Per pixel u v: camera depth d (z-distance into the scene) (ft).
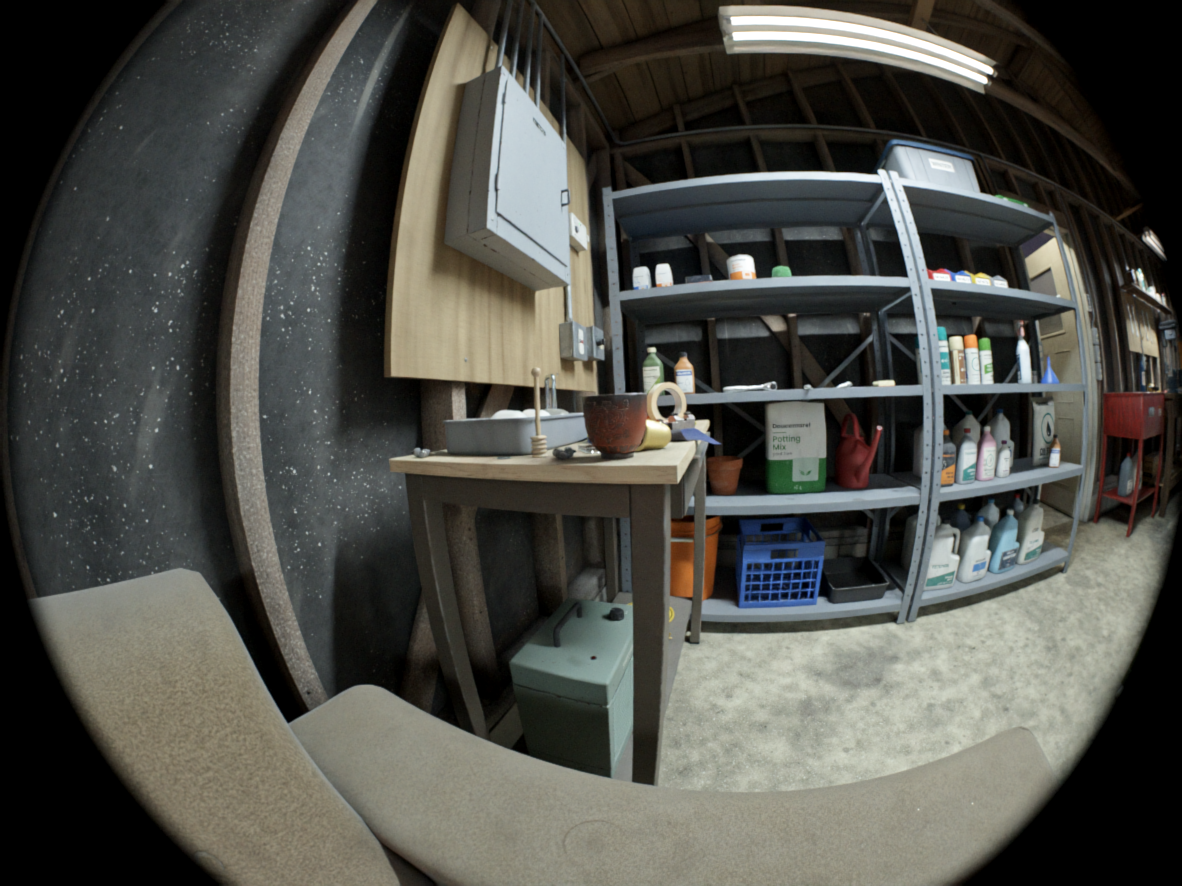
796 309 4.948
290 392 1.347
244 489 0.909
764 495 4.318
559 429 1.822
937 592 3.078
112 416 0.468
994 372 3.865
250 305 0.927
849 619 3.712
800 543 3.906
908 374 4.628
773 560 4.016
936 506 3.076
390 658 1.711
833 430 5.171
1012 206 2.145
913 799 0.301
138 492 0.570
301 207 1.276
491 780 0.719
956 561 3.018
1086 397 1.753
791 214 4.614
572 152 3.933
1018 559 2.593
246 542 0.886
